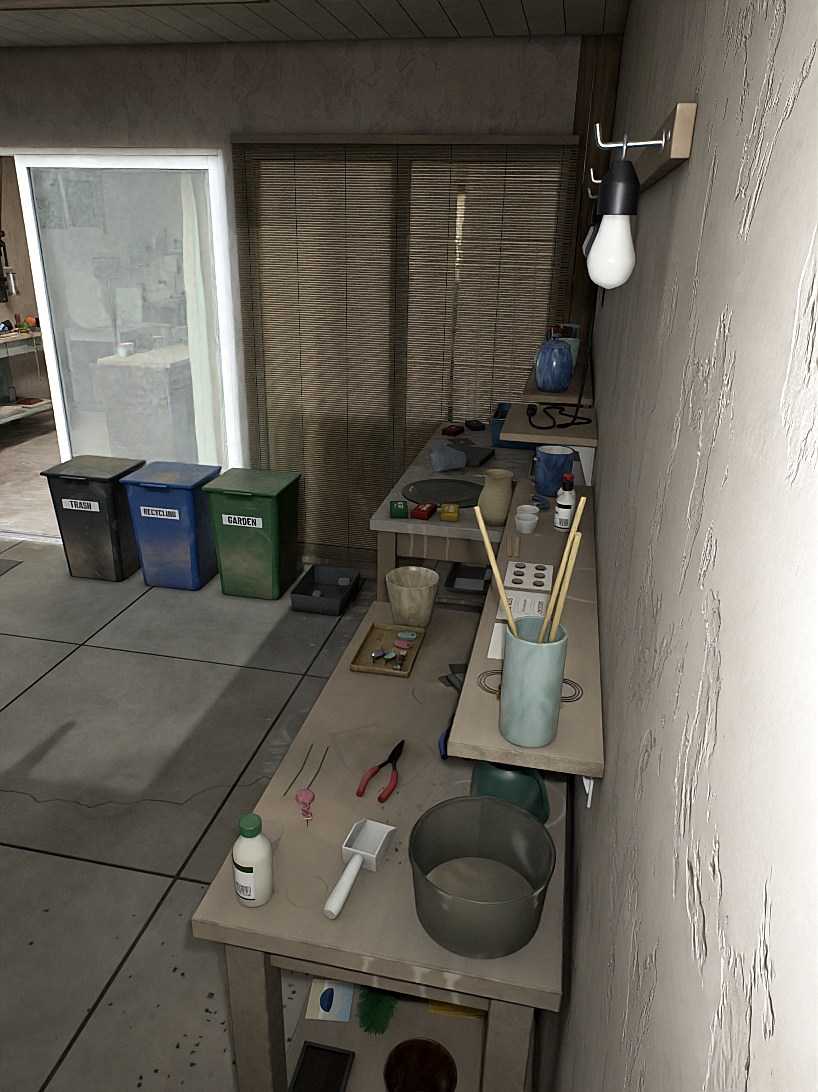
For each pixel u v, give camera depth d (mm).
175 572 3864
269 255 3776
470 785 1300
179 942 1981
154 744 2734
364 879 1106
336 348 3641
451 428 3352
